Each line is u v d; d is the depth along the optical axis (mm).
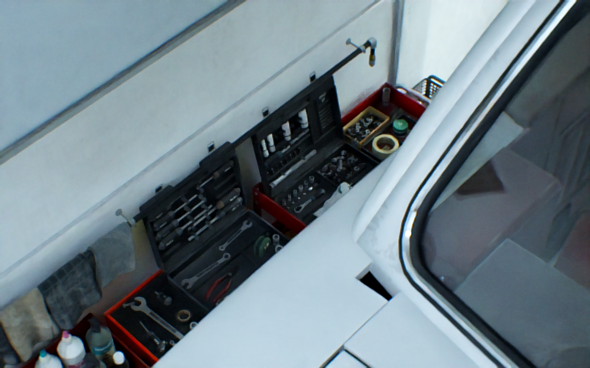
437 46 4607
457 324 1143
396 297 1212
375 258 1251
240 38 3199
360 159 3857
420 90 4348
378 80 4060
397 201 1224
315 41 3543
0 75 2028
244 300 1247
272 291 1243
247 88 3383
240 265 3530
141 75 2933
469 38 4820
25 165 2771
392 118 3998
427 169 1188
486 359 1131
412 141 1216
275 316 1212
